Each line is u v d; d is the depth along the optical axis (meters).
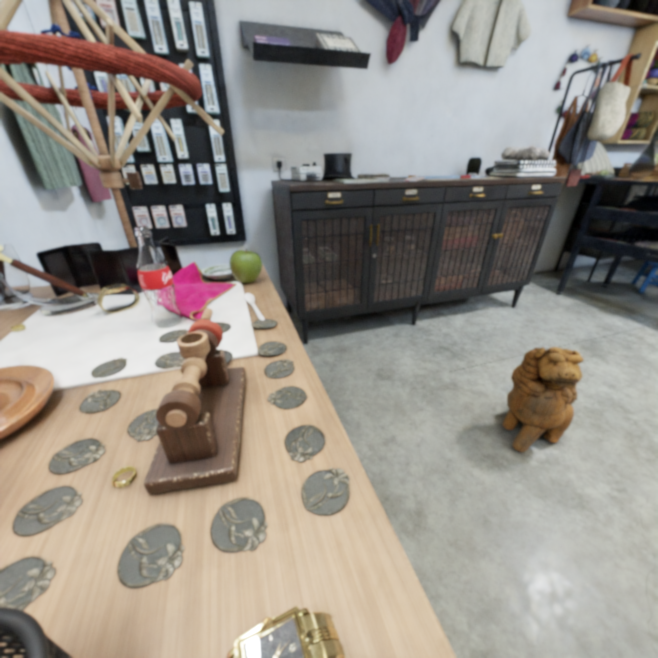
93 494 0.280
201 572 0.226
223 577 0.223
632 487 1.191
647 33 2.468
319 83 2.031
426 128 2.378
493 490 1.185
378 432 1.447
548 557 0.983
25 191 1.025
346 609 0.206
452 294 2.335
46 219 1.120
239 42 1.816
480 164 2.421
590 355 2.004
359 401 1.637
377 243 1.894
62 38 0.431
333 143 2.225
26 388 0.371
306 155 2.206
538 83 2.486
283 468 0.302
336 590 0.215
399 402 1.627
